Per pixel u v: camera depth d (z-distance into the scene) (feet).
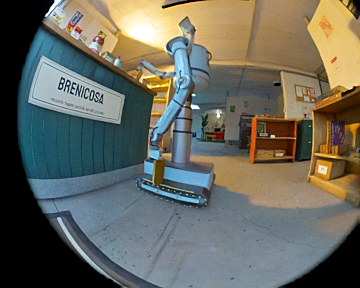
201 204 2.049
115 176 2.204
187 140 2.921
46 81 0.478
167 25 6.098
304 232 0.669
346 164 1.586
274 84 12.642
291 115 8.051
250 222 1.444
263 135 6.619
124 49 8.061
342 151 1.638
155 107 9.657
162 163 2.144
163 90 9.488
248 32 6.222
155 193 2.298
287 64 8.527
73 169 1.064
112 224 0.856
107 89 2.032
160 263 0.480
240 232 1.206
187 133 2.935
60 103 0.883
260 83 13.566
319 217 0.795
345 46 1.301
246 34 6.450
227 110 17.329
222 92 18.429
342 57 1.711
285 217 1.313
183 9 4.848
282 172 4.249
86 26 2.781
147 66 4.372
